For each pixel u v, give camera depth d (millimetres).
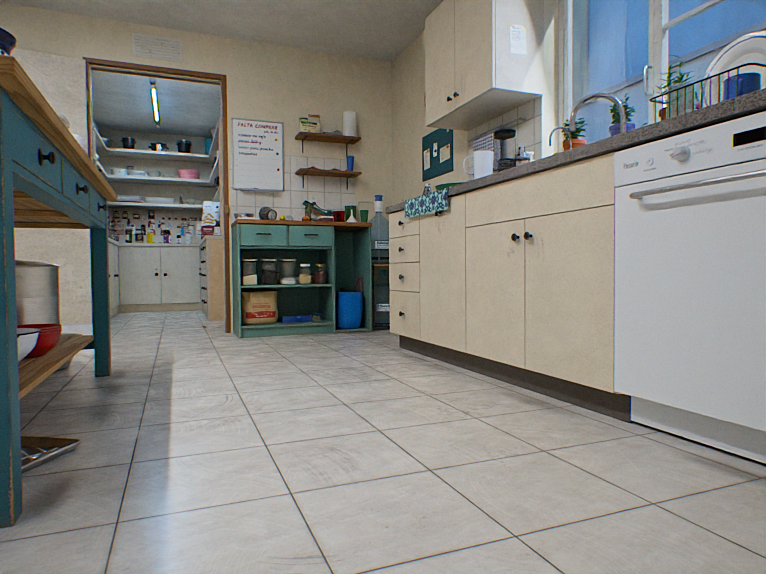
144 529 1006
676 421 1511
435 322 2761
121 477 1264
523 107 2976
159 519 1046
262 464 1341
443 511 1070
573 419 1720
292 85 4435
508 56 2724
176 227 7132
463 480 1227
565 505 1092
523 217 2048
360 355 3073
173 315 6118
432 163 4031
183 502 1123
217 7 3747
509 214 2133
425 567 868
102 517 1057
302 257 4491
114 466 1336
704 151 1336
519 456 1382
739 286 1263
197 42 4146
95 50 3884
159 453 1430
